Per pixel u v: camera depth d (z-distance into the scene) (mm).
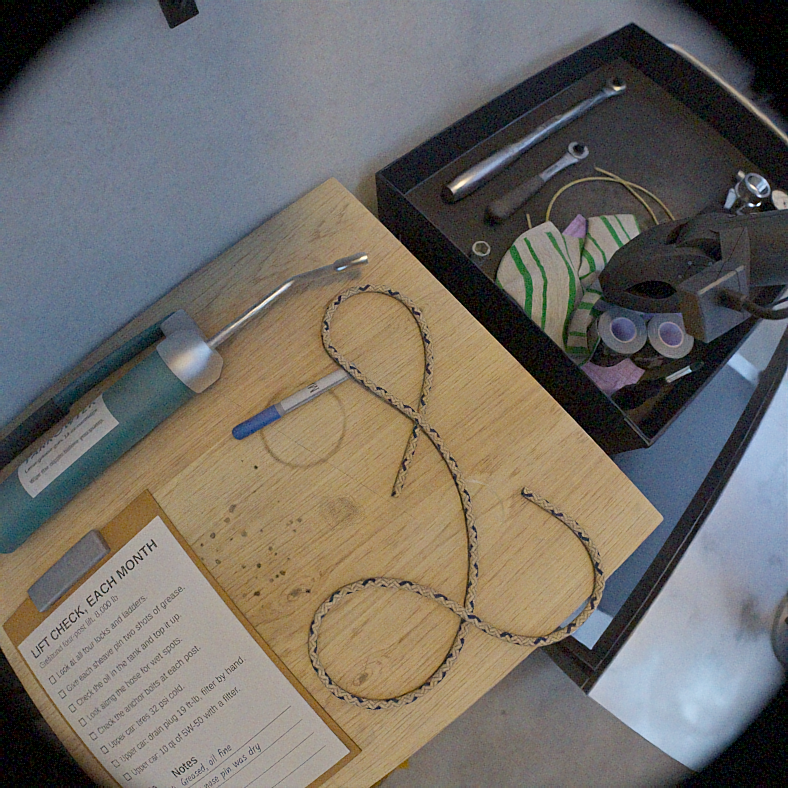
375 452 412
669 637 405
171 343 385
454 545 389
